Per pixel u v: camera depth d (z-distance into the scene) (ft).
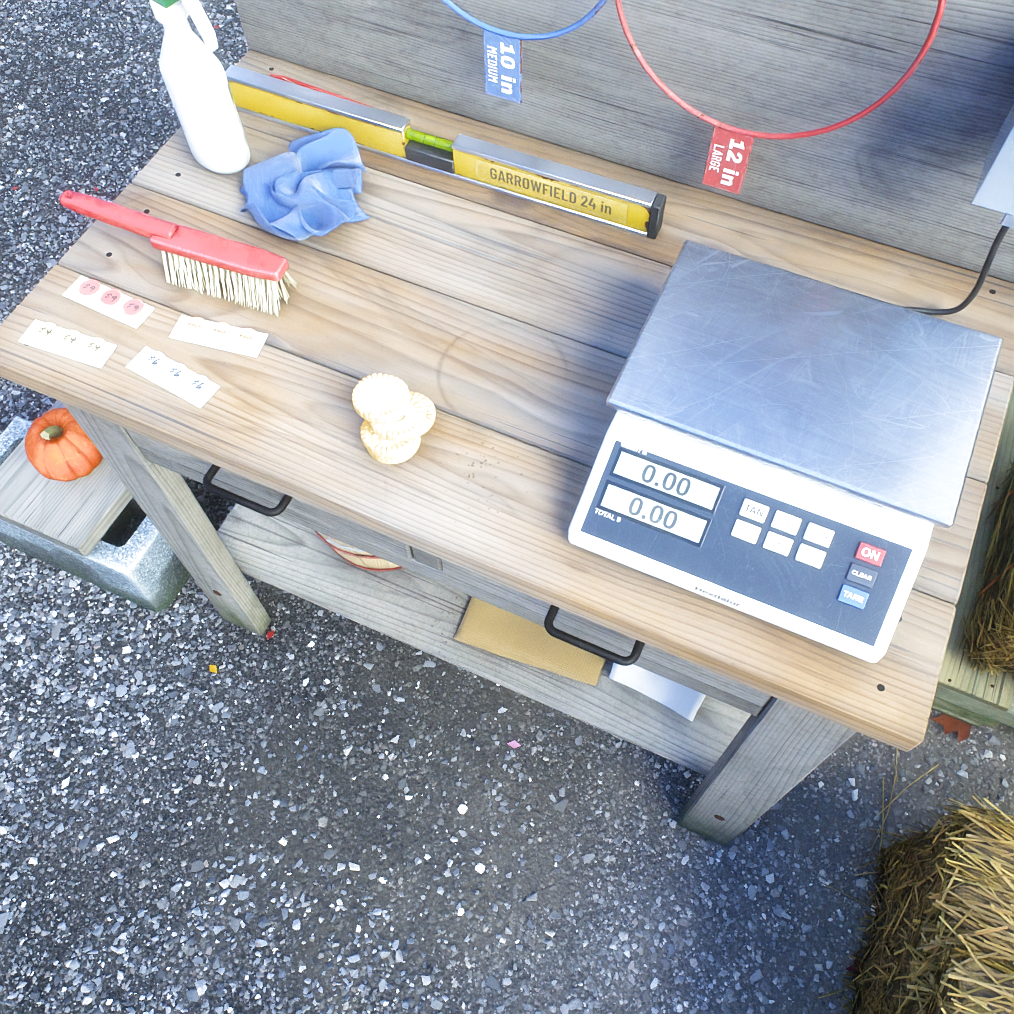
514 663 5.103
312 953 5.106
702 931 5.142
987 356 3.026
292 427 3.368
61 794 5.518
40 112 8.321
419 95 4.142
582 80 3.721
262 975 5.058
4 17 8.944
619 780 5.528
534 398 3.421
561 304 3.631
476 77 3.930
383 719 5.709
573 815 5.436
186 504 4.550
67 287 3.687
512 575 3.097
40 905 5.235
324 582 5.341
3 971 5.082
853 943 5.111
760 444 2.874
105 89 8.462
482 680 5.824
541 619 3.672
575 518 3.036
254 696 5.787
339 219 3.679
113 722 5.705
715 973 5.045
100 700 5.767
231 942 5.135
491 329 3.575
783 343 3.058
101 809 5.475
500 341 3.547
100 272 3.723
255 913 5.203
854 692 2.889
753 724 3.619
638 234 3.795
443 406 3.407
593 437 3.339
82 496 5.568
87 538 5.441
